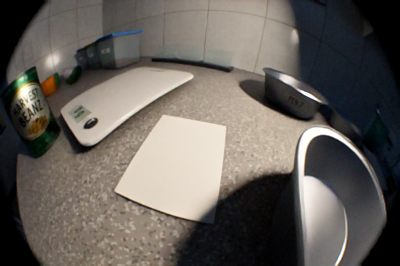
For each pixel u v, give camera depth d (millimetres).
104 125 101
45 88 197
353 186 55
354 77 168
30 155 64
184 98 183
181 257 51
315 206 69
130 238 54
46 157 75
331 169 80
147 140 113
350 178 61
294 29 218
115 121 107
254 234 62
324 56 213
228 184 91
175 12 328
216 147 114
